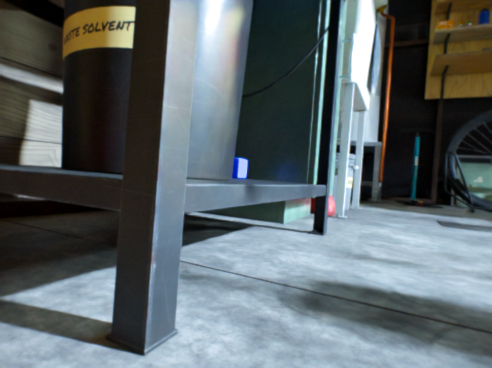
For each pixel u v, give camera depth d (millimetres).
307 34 925
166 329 250
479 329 317
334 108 803
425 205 2397
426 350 267
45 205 788
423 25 2940
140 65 240
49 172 294
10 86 780
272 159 961
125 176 243
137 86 241
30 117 827
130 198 240
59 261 433
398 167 2996
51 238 557
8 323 261
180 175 253
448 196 2813
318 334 281
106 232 640
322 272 472
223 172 468
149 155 233
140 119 238
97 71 393
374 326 305
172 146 241
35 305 297
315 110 909
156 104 232
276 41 967
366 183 2977
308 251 604
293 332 282
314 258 553
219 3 422
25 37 803
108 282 369
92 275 388
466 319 338
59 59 886
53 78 875
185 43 247
